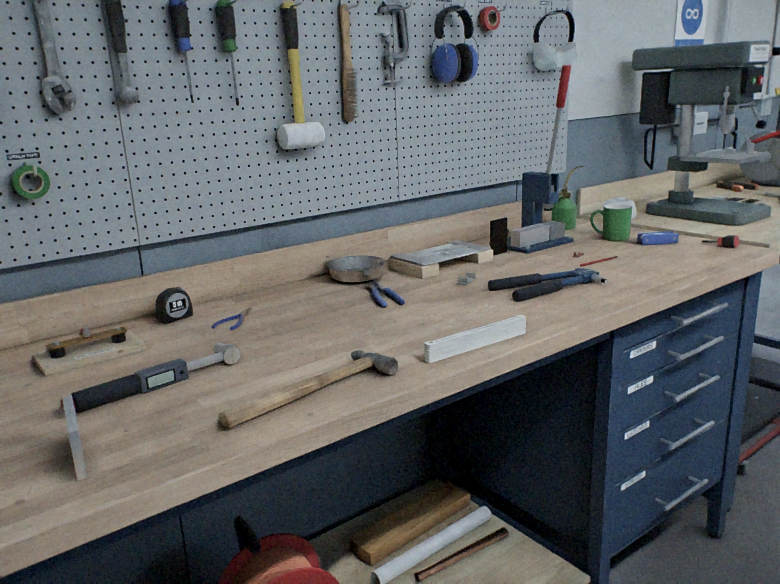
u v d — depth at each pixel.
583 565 1.778
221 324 1.444
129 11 1.356
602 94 2.342
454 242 1.908
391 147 1.817
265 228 1.668
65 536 0.811
